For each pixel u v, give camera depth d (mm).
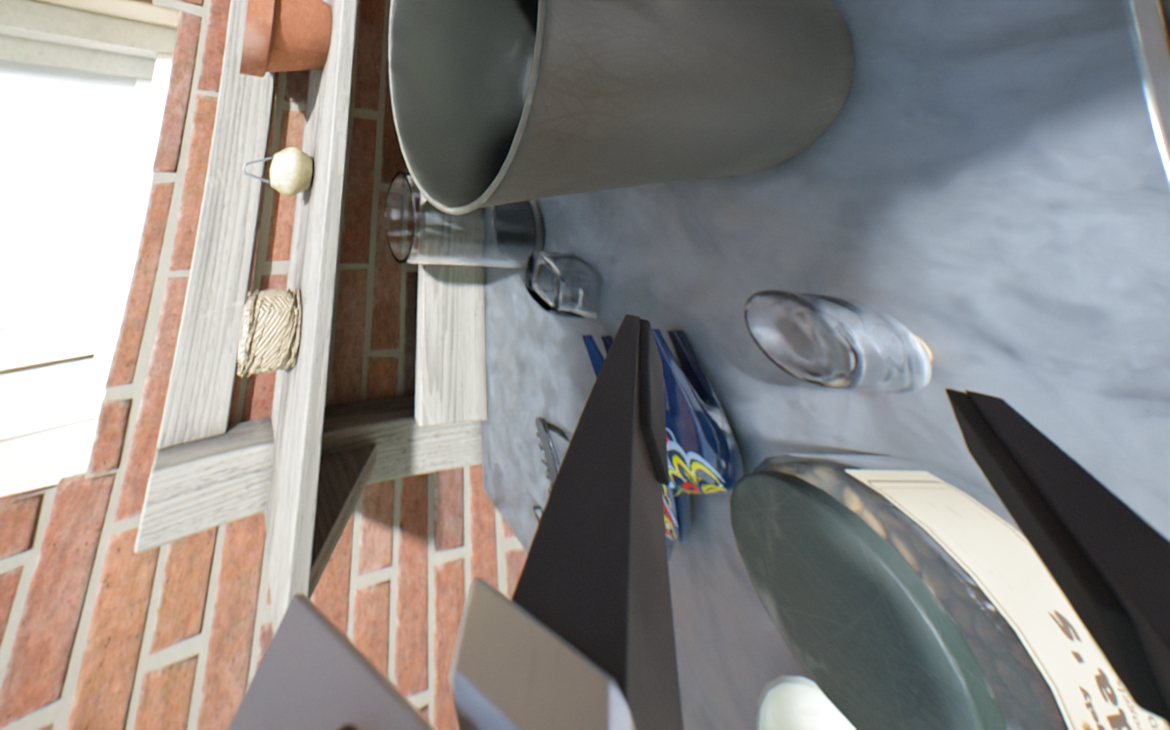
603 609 67
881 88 317
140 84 743
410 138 348
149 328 554
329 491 503
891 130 311
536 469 543
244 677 559
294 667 65
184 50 604
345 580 609
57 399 606
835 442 323
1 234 667
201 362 546
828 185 331
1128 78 256
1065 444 262
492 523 699
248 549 570
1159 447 245
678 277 407
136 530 532
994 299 278
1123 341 252
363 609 614
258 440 540
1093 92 262
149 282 557
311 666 64
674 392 375
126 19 690
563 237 524
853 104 326
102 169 716
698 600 390
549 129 214
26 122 691
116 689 517
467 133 375
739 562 366
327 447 559
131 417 540
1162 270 246
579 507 79
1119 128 257
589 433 91
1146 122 252
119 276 641
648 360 108
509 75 436
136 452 536
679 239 408
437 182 306
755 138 303
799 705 312
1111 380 253
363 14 725
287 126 647
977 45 290
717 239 383
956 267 288
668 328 412
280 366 475
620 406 96
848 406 319
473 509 690
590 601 68
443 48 417
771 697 314
